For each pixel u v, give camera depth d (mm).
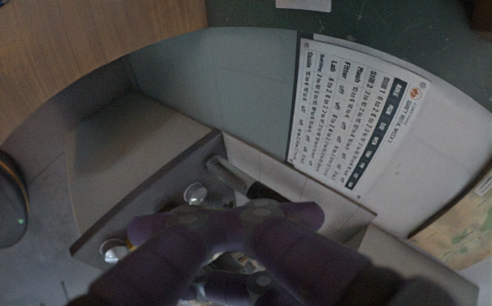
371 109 238
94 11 148
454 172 171
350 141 300
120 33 205
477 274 146
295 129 377
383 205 324
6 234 333
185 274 51
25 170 551
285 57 289
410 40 129
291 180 487
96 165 537
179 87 607
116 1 165
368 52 192
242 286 86
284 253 54
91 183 478
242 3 243
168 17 251
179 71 542
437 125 169
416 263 272
